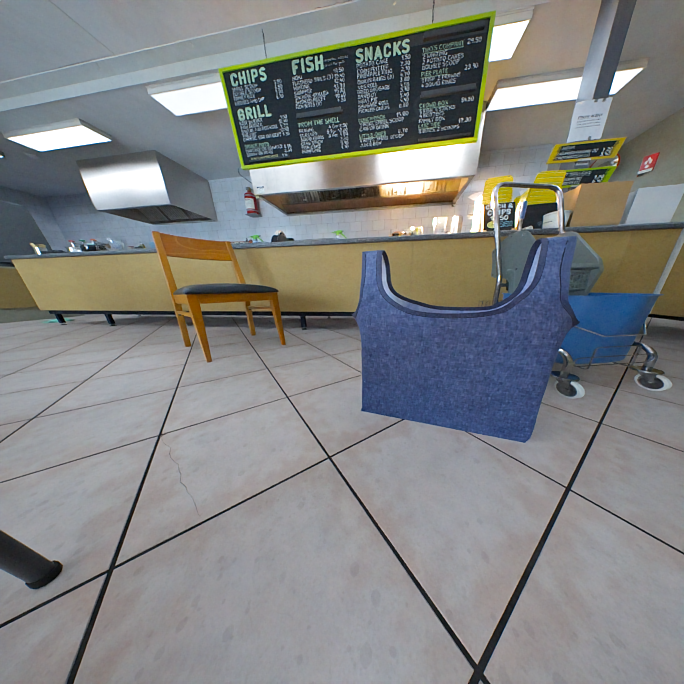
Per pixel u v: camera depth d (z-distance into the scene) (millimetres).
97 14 1556
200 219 3915
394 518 313
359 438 480
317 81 1692
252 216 3778
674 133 2396
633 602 228
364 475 386
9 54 1811
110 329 1878
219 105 2158
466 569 256
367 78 1642
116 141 2743
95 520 316
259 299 1110
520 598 232
